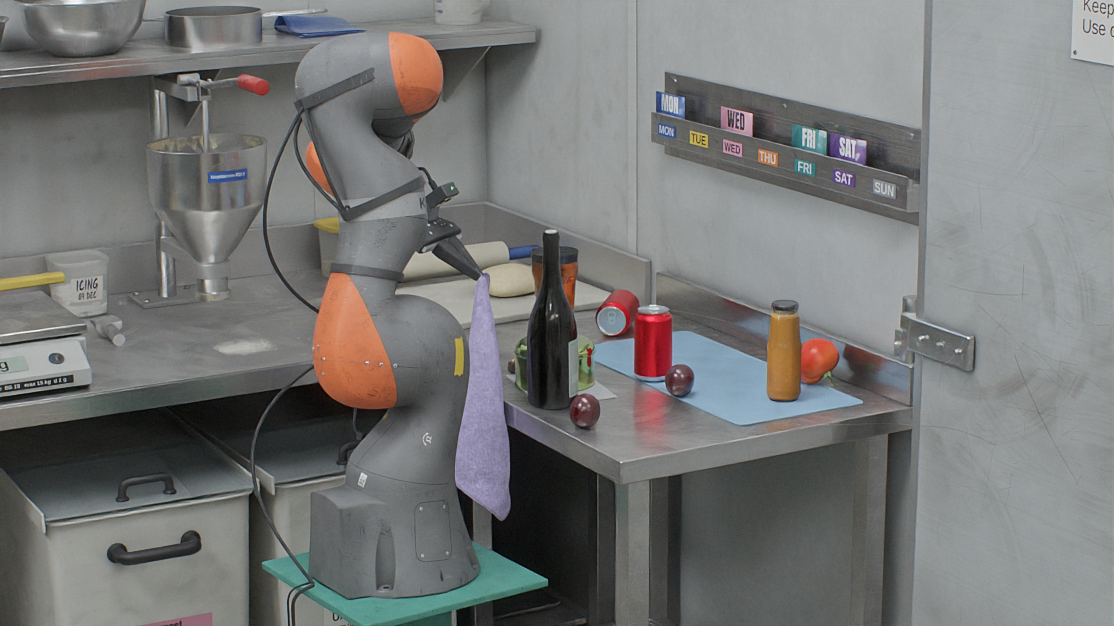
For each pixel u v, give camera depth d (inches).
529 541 195.71
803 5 149.28
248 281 182.77
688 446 135.60
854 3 144.22
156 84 171.38
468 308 170.54
